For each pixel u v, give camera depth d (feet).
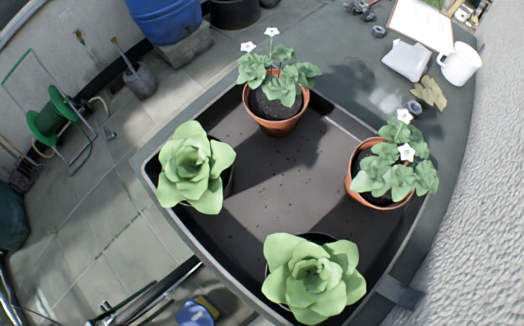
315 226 0.854
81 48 4.045
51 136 3.460
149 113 4.764
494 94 0.953
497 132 0.759
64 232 2.913
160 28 4.286
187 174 0.675
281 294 0.466
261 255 0.787
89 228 3.120
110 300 2.307
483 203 0.599
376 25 1.667
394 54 1.344
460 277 0.436
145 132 4.475
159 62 5.746
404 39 1.578
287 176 0.982
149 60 5.827
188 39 5.130
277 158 1.031
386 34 1.601
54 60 3.449
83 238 2.959
